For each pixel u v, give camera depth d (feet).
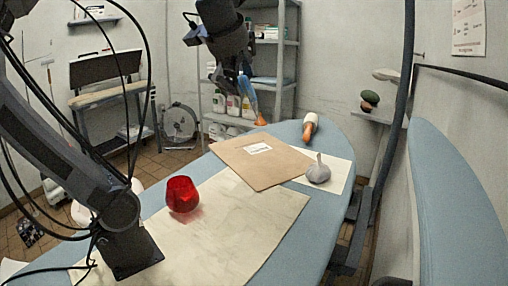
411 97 4.042
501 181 0.625
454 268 0.279
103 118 7.170
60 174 0.539
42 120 0.508
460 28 1.278
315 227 1.217
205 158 1.980
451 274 0.269
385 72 3.488
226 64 1.192
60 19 4.365
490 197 0.712
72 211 3.516
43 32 3.972
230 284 0.865
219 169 1.815
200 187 1.564
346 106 6.008
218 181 1.643
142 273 0.855
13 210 3.814
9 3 0.209
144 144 8.941
